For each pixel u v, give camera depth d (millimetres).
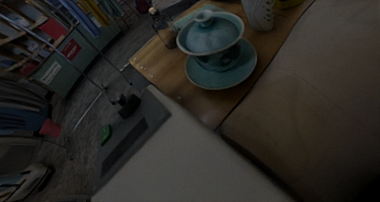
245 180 83
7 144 2242
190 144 111
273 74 188
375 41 136
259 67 227
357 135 116
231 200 80
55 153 2019
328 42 151
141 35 2458
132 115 213
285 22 248
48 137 2438
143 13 2949
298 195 123
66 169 1687
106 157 169
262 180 79
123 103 208
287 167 118
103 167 153
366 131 116
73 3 972
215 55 185
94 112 1955
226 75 235
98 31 1333
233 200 79
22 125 1261
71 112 2334
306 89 140
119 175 124
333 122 118
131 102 214
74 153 1763
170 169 107
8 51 2924
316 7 211
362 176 117
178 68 296
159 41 373
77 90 2619
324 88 130
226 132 198
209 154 102
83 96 2351
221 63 199
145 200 101
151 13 266
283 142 129
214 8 333
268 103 163
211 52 171
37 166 1703
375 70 126
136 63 365
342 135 115
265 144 138
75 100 2459
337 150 113
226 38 176
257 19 237
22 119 1306
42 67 2029
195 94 251
